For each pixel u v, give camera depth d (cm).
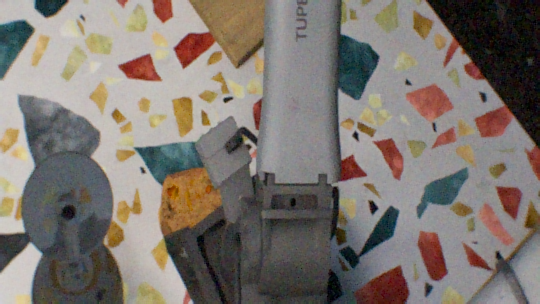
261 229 77.2
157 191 106.9
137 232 105.1
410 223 109.0
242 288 81.8
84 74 110.4
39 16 112.1
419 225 109.0
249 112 111.1
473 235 109.4
